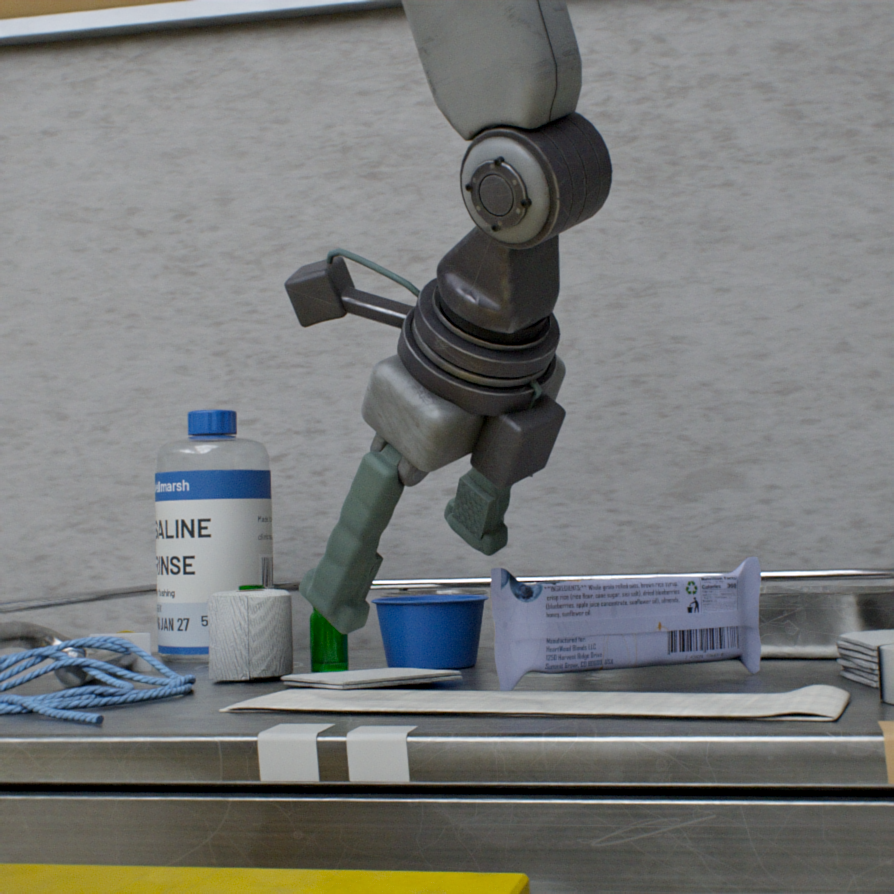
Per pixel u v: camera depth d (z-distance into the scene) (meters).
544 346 0.652
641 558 1.086
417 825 0.611
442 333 0.641
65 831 0.641
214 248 1.160
